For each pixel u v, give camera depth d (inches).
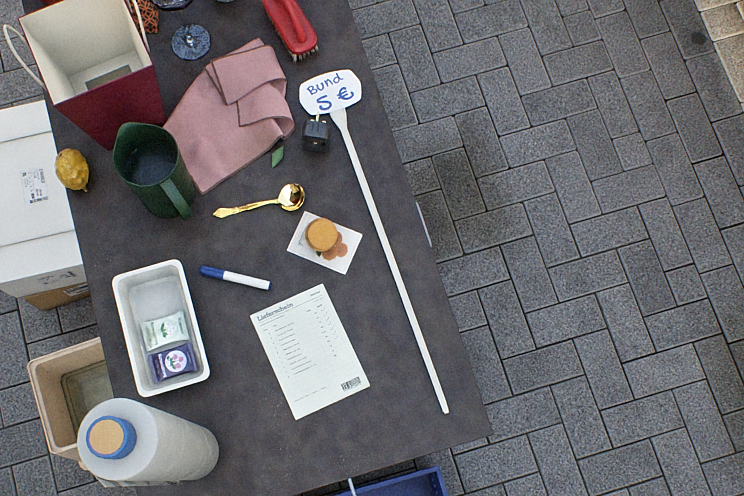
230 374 54.08
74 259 76.53
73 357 75.52
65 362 76.11
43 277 77.43
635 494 82.63
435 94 92.86
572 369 85.58
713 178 90.31
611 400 84.82
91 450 32.43
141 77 49.43
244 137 57.76
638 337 86.28
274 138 56.96
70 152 54.84
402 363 54.12
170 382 53.89
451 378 53.86
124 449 32.62
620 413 84.50
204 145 57.52
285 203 56.68
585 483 83.15
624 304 87.09
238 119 58.03
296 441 53.04
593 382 85.26
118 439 32.51
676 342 86.12
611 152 91.03
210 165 57.19
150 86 51.09
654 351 85.97
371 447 52.91
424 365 54.08
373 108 58.29
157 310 55.04
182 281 53.72
